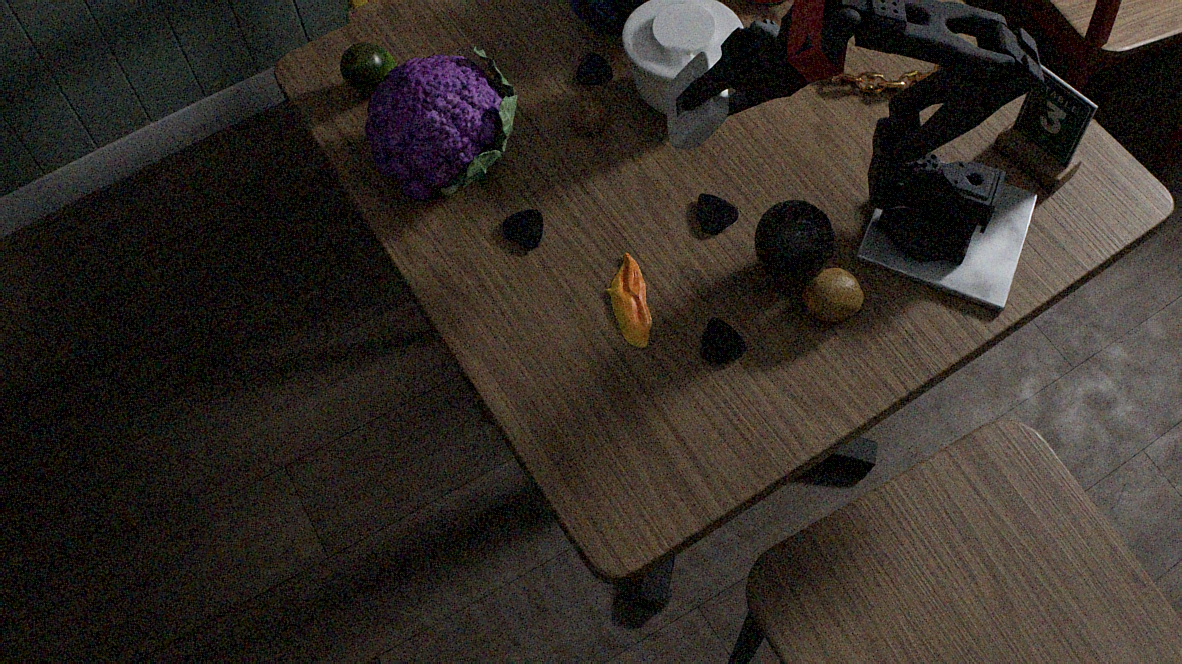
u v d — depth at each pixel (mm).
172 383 1816
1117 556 1157
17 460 1750
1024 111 1029
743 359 959
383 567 1648
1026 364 1789
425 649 1584
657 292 996
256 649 1587
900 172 934
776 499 1686
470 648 1583
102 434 1771
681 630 1588
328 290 1900
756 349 964
